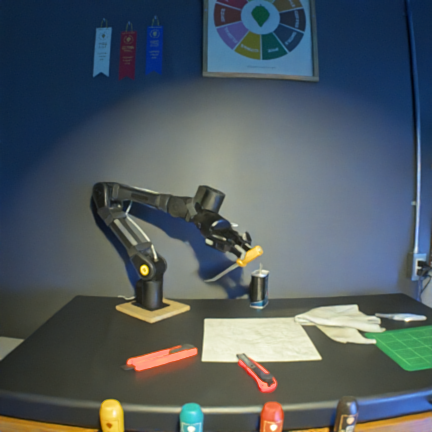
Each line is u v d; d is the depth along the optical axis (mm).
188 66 1272
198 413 491
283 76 1264
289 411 567
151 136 1284
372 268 1324
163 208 1026
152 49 1262
